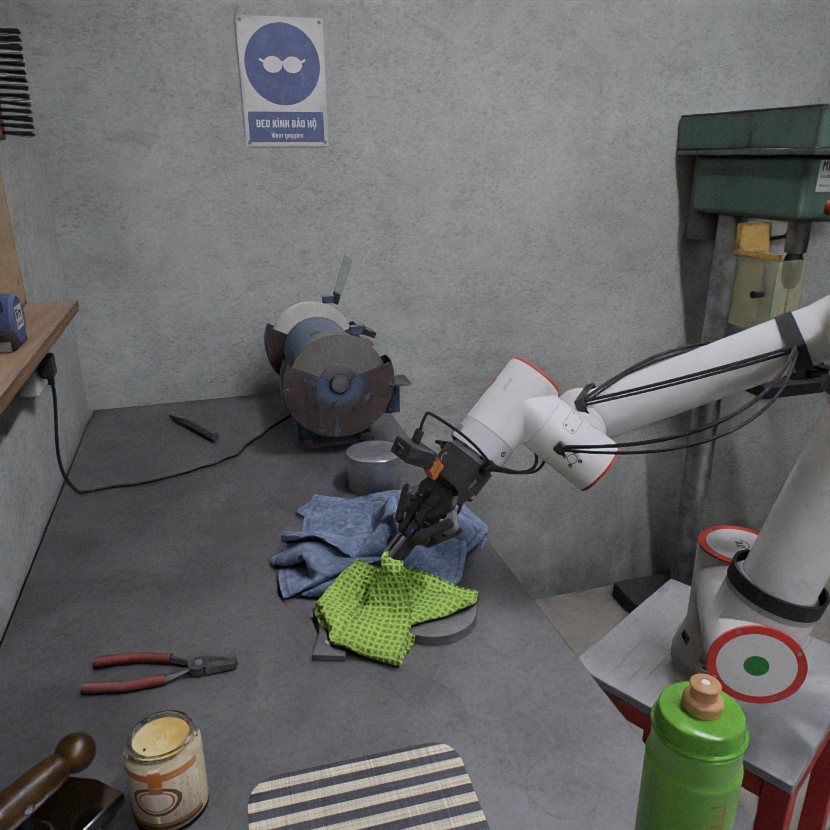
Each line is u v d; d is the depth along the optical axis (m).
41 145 1.587
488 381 2.106
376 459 1.282
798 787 0.932
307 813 0.673
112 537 1.169
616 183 2.013
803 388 1.754
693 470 2.210
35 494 1.232
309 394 1.419
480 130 1.855
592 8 1.833
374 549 1.073
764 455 2.519
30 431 1.245
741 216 1.847
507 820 0.667
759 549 0.887
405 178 1.840
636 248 2.100
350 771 0.719
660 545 2.519
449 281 1.968
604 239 2.060
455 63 1.782
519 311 2.059
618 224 2.057
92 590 1.027
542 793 0.695
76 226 1.661
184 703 0.813
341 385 1.428
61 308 1.195
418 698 0.818
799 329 0.899
